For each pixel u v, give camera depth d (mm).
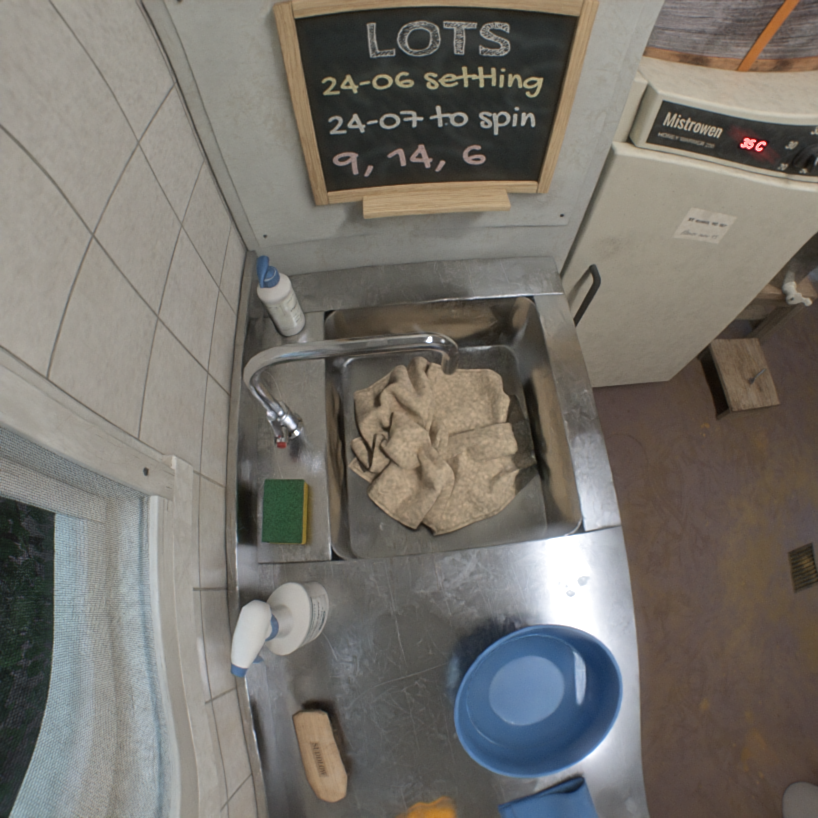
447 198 670
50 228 248
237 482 615
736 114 514
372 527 866
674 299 1059
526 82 492
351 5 363
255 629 379
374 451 872
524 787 508
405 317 877
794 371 1770
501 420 922
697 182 662
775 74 564
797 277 1184
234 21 364
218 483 591
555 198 727
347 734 551
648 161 629
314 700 572
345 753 537
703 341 1309
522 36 419
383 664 598
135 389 397
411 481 886
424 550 849
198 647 437
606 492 695
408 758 536
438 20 398
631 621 613
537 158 629
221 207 648
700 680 1262
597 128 574
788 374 1763
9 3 216
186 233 522
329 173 628
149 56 353
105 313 343
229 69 427
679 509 1534
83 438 278
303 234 761
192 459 518
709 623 1352
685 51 537
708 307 1102
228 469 619
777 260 871
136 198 383
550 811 480
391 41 424
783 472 1572
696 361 1779
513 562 656
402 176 652
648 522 1520
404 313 863
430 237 812
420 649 607
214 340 620
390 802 501
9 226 207
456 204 664
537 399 881
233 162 582
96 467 292
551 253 880
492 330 956
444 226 782
